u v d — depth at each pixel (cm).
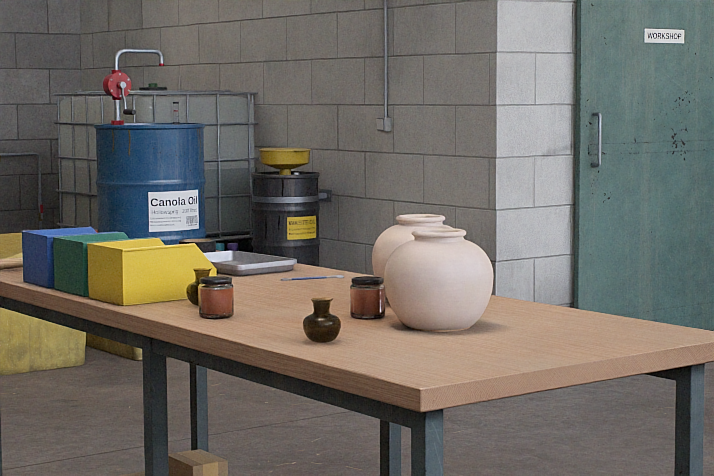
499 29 676.5
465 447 529.8
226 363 280.0
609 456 515.6
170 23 926.8
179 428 562.9
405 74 733.4
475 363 242.1
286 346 259.6
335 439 543.3
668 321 755.1
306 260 771.6
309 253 772.8
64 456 520.4
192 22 904.1
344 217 784.9
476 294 272.2
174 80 927.5
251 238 843.9
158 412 306.6
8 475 494.8
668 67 739.7
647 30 727.8
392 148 746.2
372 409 241.9
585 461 508.8
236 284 345.1
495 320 287.9
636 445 531.5
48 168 1027.7
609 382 647.4
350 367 239.2
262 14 838.1
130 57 974.4
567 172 710.5
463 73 696.9
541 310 300.8
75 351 692.0
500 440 540.2
